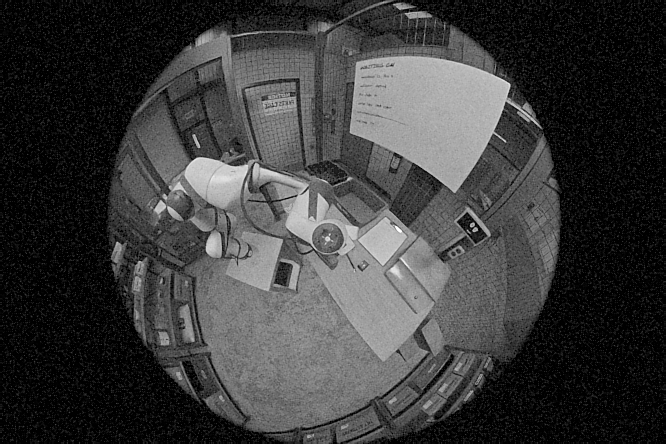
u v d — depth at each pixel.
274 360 0.625
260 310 0.991
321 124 1.093
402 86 0.309
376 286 0.510
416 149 0.478
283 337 0.836
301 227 0.266
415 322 0.372
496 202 0.202
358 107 0.612
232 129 2.240
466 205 2.512
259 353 0.641
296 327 0.934
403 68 0.225
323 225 0.240
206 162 0.149
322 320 1.012
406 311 0.417
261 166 0.219
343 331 0.938
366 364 0.660
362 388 0.435
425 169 0.489
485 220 0.272
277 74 0.884
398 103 0.396
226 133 2.256
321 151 1.380
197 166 0.134
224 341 0.590
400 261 0.507
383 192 2.334
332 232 0.240
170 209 0.115
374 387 0.426
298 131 1.999
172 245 0.774
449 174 0.382
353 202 0.857
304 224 0.263
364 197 0.835
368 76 0.389
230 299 0.980
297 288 1.224
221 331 0.664
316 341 0.851
